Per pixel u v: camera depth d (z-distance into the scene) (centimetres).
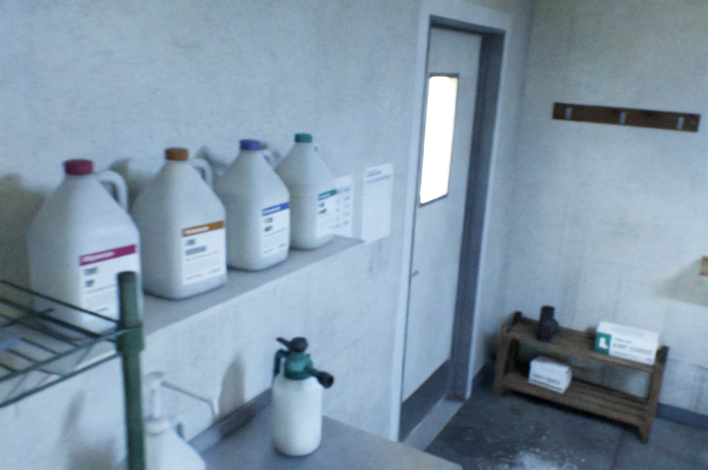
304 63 176.1
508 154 360.1
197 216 122.7
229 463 159.6
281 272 144.0
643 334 344.5
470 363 366.9
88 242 102.5
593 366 377.6
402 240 254.4
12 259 111.6
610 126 345.0
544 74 356.2
